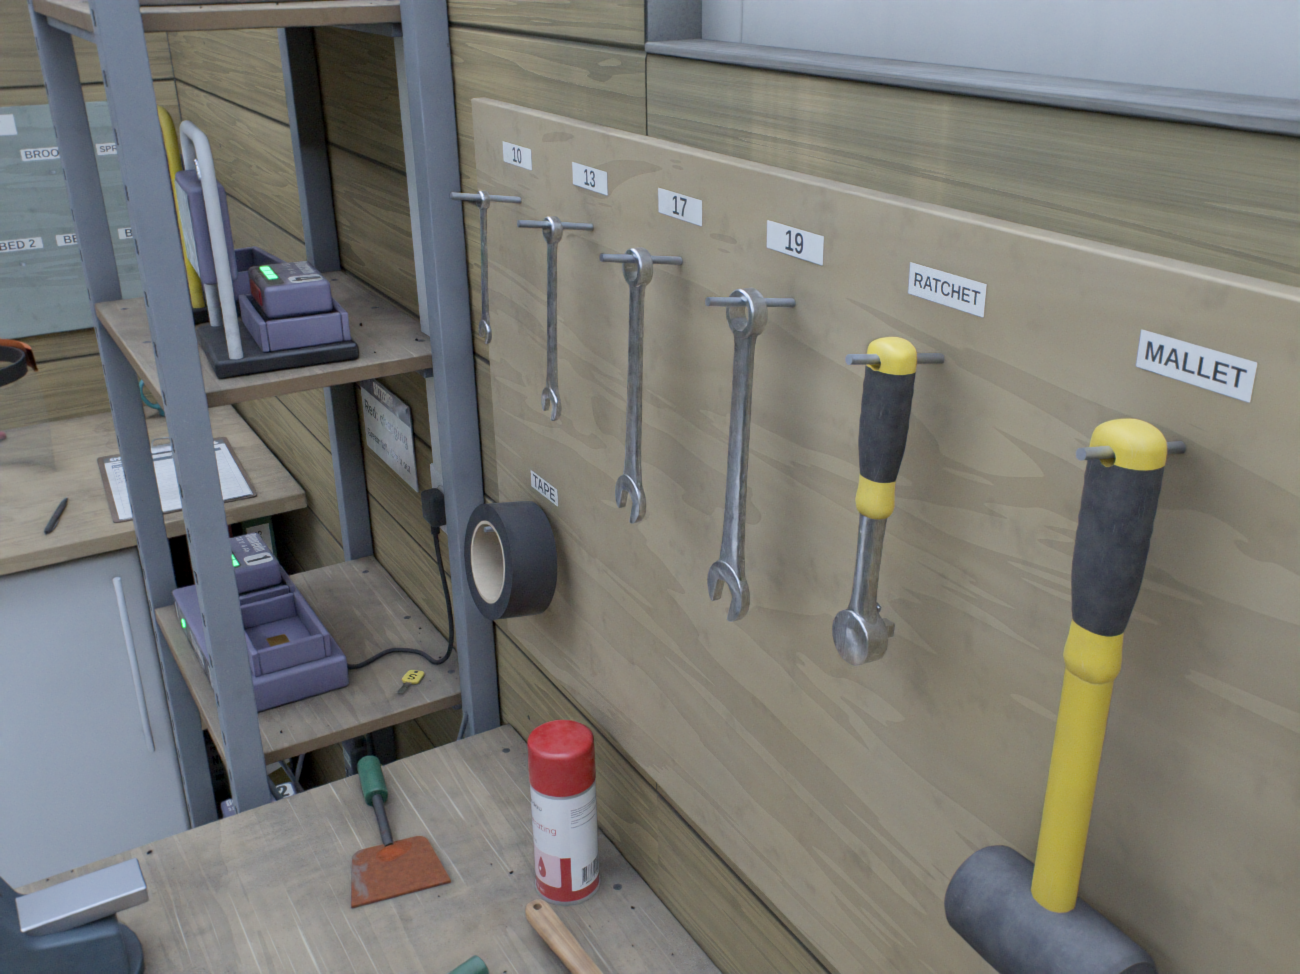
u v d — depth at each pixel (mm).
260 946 1218
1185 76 624
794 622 910
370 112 1524
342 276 1727
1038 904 662
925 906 845
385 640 1698
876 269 749
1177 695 623
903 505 774
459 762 1479
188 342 1233
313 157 1692
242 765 1419
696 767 1097
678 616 1065
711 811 1090
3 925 1085
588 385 1121
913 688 805
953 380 712
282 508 2197
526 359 1228
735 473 849
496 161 1189
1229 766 605
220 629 1351
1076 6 671
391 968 1188
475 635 1519
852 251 764
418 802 1412
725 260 887
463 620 1508
